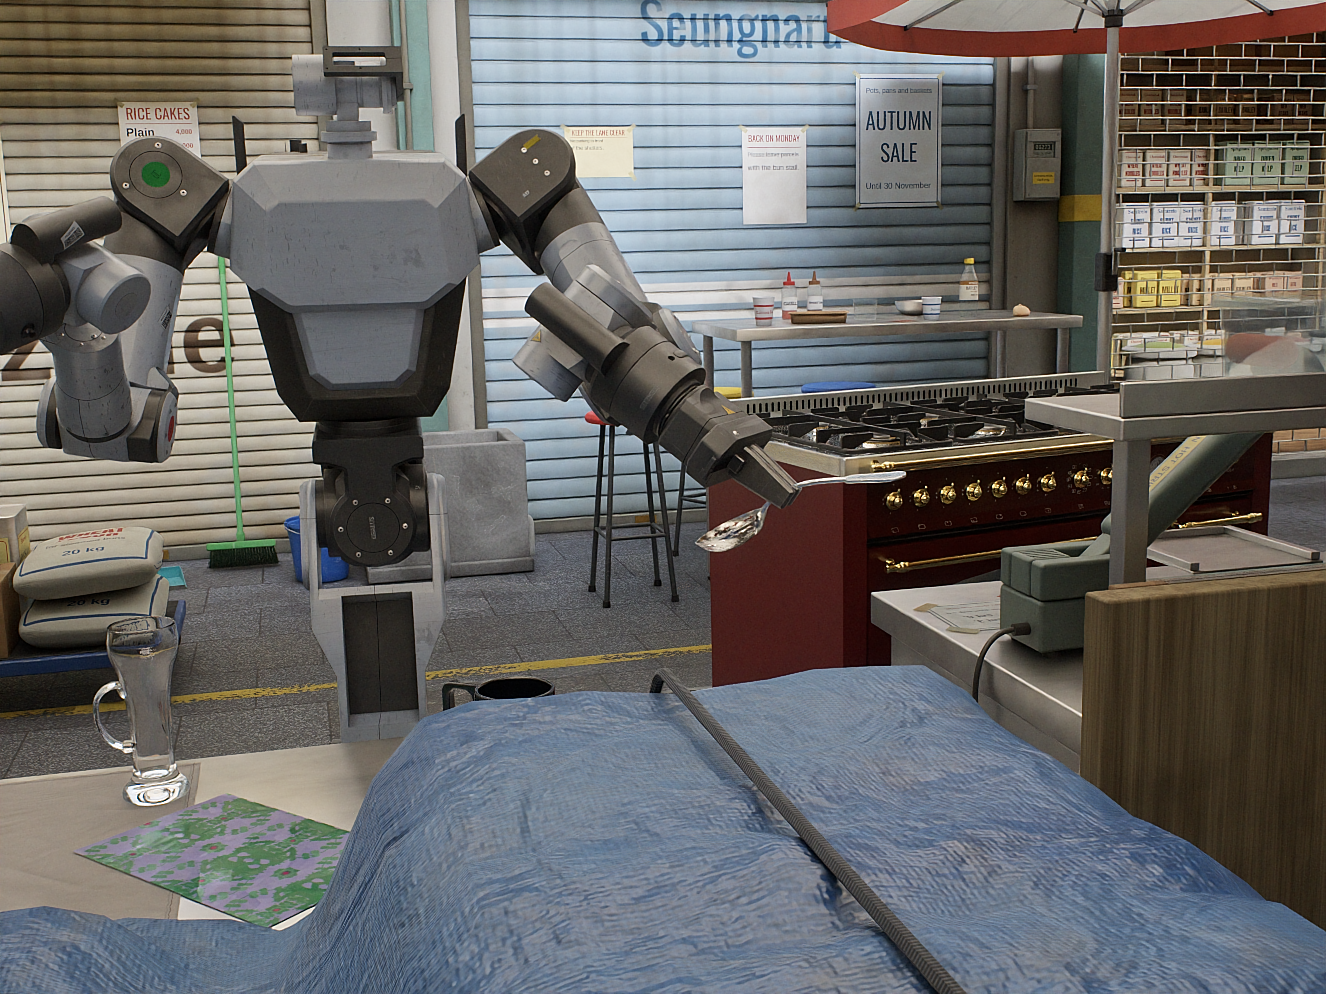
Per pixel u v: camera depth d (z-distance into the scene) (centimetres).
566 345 133.1
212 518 611.3
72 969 79.7
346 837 135.9
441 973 60.4
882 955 54.6
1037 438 312.9
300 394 166.5
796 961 54.7
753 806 70.0
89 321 132.3
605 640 472.7
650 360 130.4
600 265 164.5
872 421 326.9
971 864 63.6
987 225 680.5
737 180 644.8
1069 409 131.0
